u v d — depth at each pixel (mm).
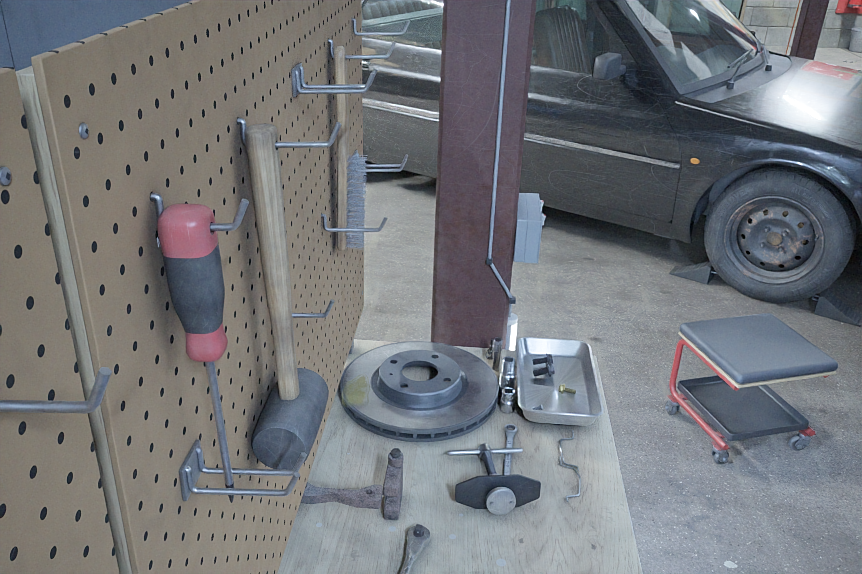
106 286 427
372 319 3392
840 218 3325
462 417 1280
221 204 608
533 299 3607
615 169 3769
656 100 3564
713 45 4842
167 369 520
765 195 3459
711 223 3633
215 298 497
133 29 441
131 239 454
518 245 1445
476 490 1114
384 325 3349
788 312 3573
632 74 3615
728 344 2564
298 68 817
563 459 1224
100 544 441
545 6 10247
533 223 1423
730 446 2687
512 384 1352
